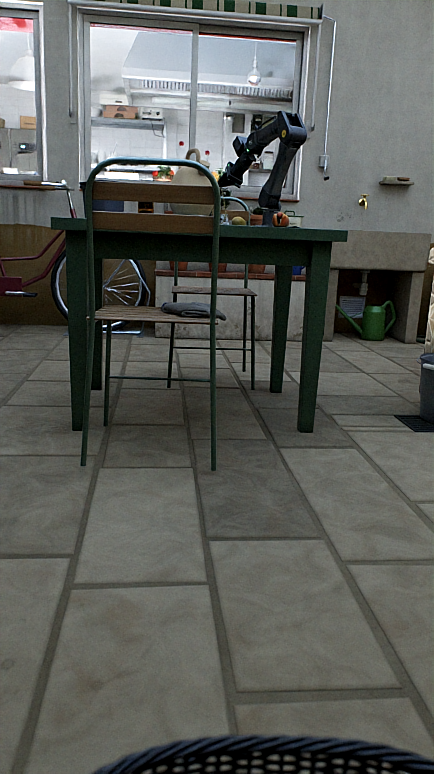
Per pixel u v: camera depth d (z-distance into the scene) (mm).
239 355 3703
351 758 566
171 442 2088
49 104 4212
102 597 1182
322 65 4328
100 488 1687
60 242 4451
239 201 2985
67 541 1392
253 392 2822
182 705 918
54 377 2946
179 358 3536
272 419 2407
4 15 4110
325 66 4331
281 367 2796
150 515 1538
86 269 2022
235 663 1016
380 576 1299
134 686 953
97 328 2663
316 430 2290
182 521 1514
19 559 1306
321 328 2157
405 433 2299
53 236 4435
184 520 1519
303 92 4394
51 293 4533
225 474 1825
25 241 4424
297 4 4213
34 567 1278
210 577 1275
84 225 1948
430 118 4497
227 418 2398
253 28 4278
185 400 2644
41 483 1705
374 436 2248
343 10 4252
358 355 3877
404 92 4432
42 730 861
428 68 4407
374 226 4651
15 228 4395
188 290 2795
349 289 4755
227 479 1788
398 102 4445
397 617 1158
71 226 1945
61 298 4550
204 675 983
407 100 4448
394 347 4247
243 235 2006
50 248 4453
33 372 3033
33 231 4412
